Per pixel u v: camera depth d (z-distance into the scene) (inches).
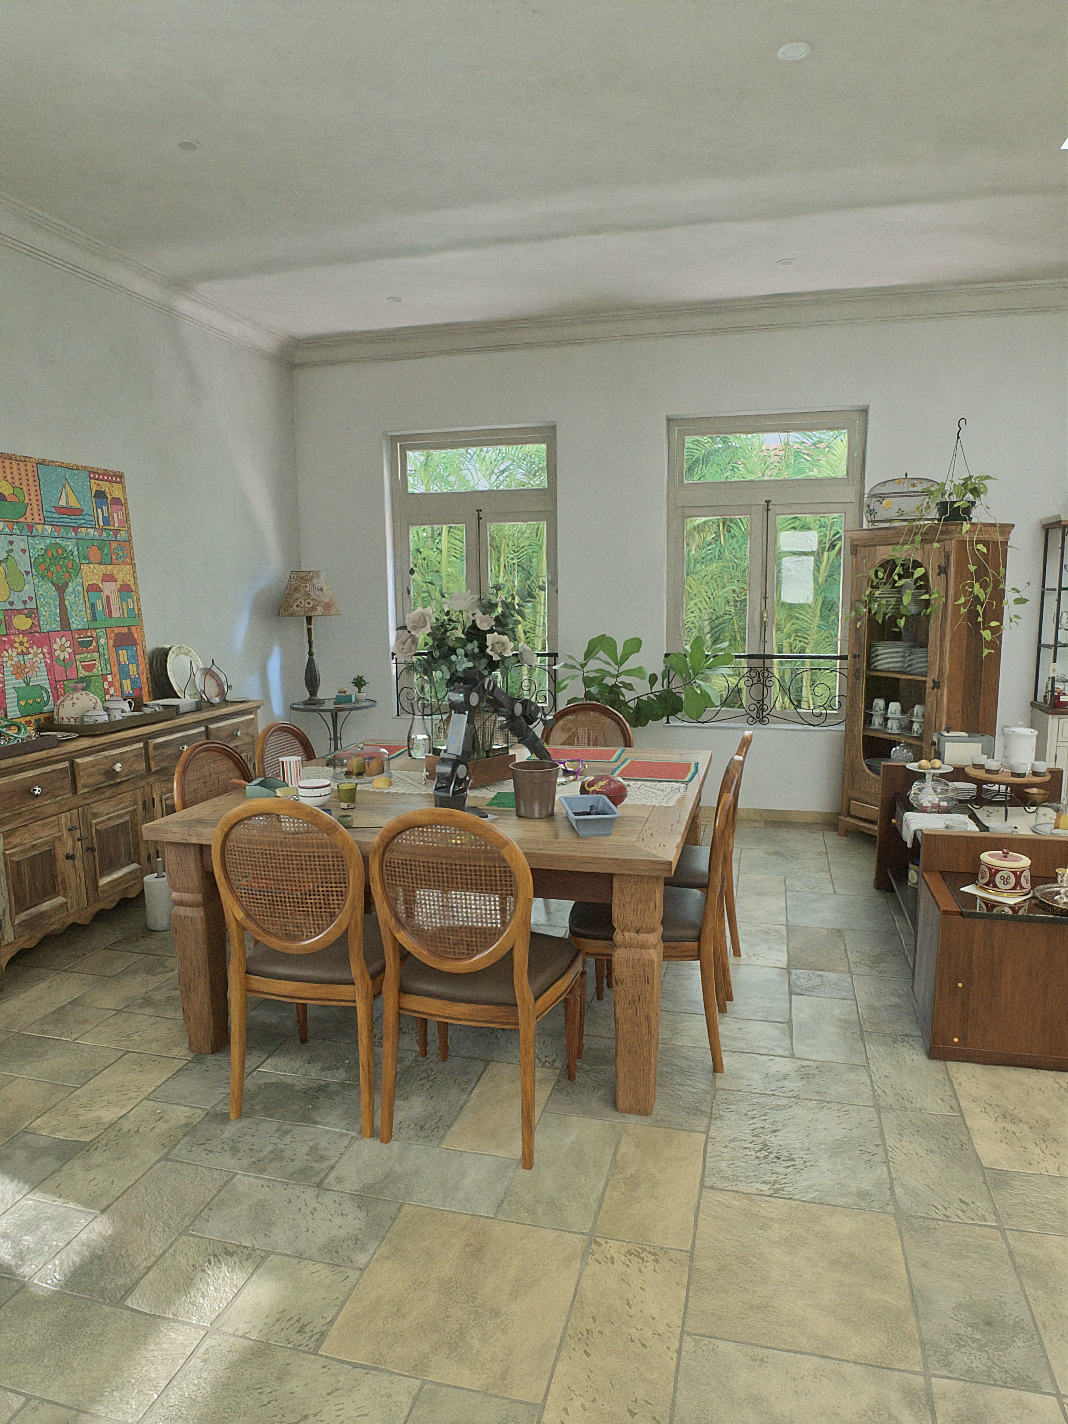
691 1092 105.27
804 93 115.71
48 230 152.80
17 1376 66.44
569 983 101.28
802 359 208.44
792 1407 63.68
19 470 151.64
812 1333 70.27
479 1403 64.53
